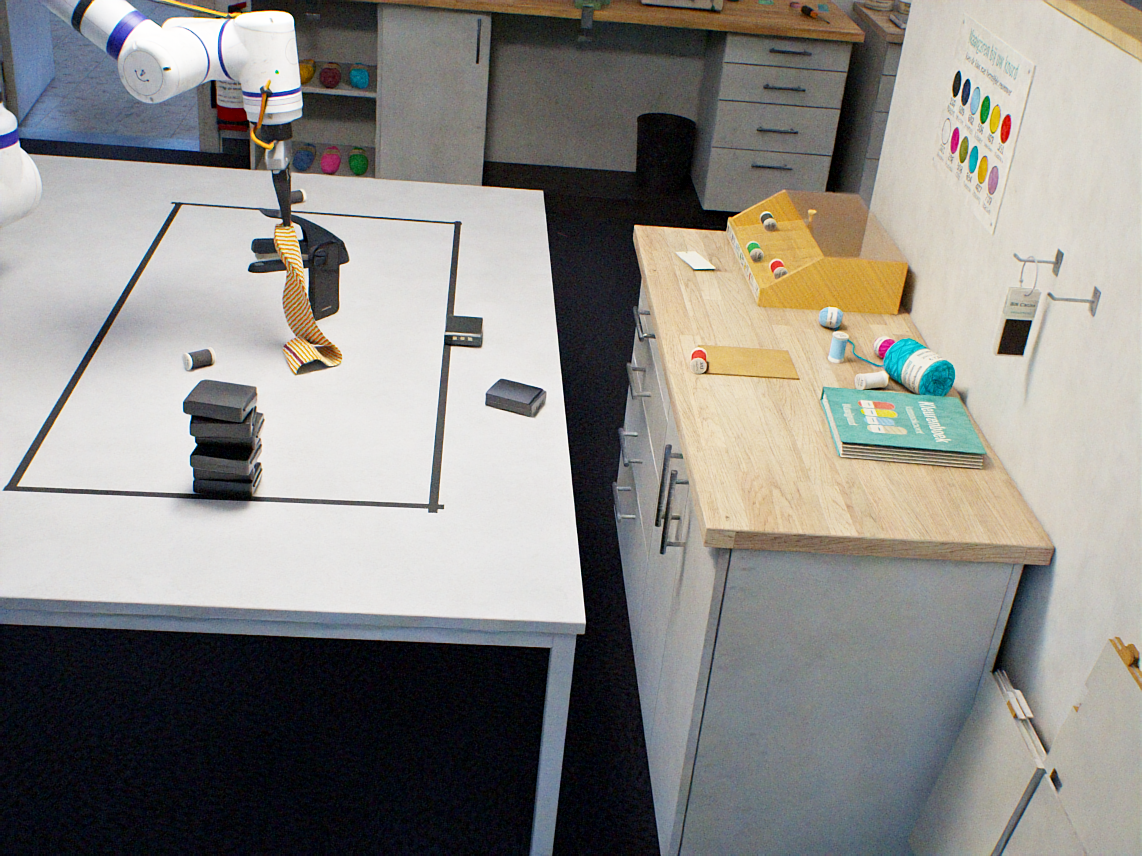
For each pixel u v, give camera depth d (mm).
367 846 2667
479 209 3447
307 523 2140
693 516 2433
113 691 2991
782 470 2313
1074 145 2198
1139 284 1960
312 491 2222
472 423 2470
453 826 2733
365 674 3116
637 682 3178
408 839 2692
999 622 2273
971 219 2633
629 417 3433
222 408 2099
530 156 6170
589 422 4267
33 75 6531
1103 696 1940
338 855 2640
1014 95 2444
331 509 2181
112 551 2029
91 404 2406
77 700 2955
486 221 3377
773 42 5491
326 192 3456
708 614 2243
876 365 2709
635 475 3256
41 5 6681
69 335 2632
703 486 2244
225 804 2730
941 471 2360
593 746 2974
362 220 3307
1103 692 1942
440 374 2629
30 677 3006
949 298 2729
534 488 2293
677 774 2451
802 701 2338
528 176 6003
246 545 2073
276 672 3095
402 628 1982
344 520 2157
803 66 5543
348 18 5837
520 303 2958
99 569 1987
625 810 2814
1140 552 1915
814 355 2732
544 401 2557
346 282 2973
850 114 6013
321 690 3055
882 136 5703
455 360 2687
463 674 3147
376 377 2594
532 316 2904
